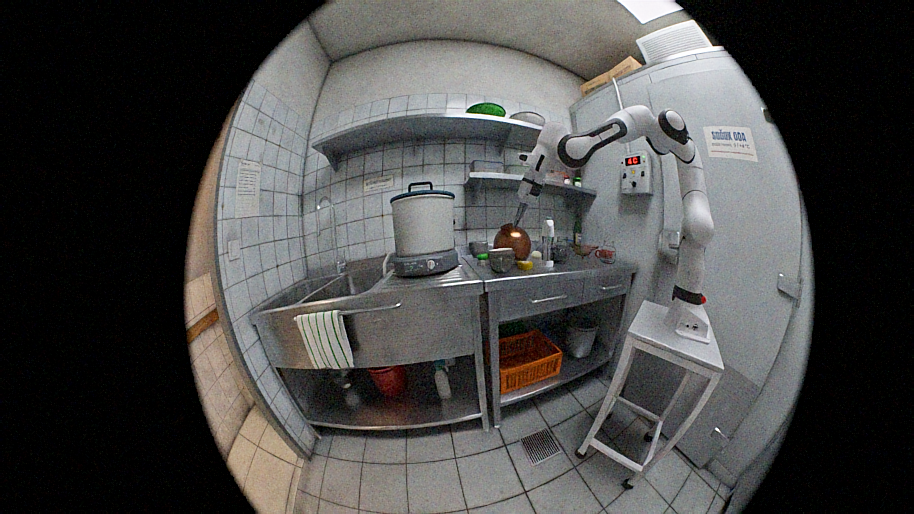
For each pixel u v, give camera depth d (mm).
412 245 698
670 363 686
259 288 361
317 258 891
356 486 428
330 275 929
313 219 802
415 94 798
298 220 707
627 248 1036
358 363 569
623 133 340
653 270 858
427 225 693
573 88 1108
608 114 836
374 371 804
